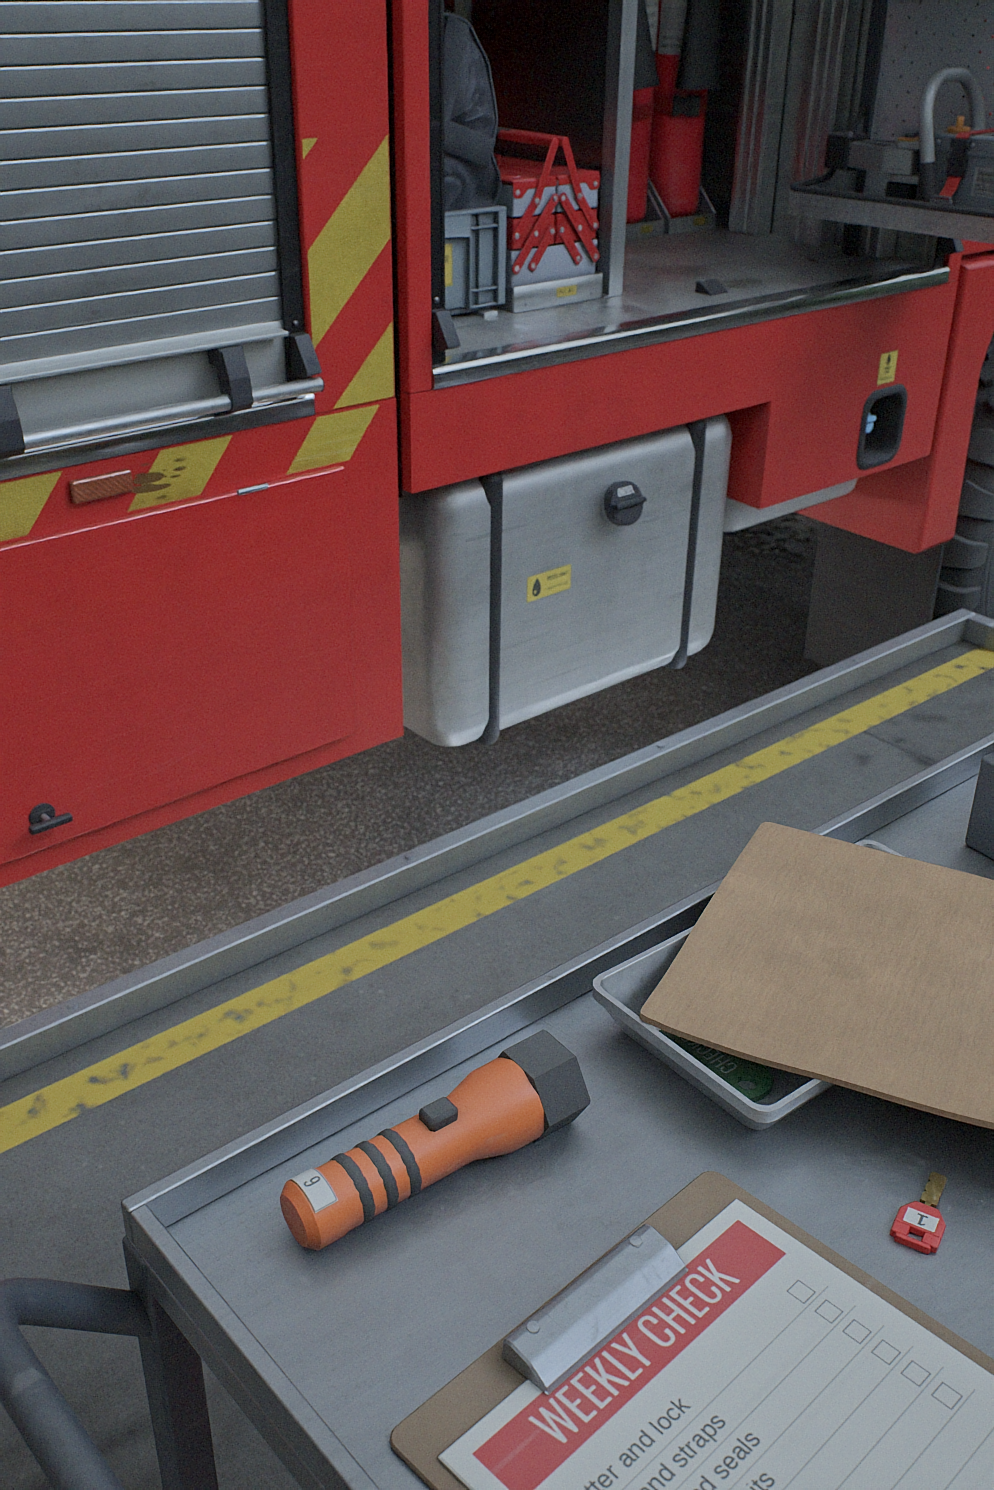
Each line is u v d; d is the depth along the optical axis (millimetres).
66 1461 571
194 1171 727
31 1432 585
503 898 2445
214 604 2108
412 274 2136
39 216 1763
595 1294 672
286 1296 690
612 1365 652
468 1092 754
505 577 2559
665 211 3311
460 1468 606
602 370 2472
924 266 3017
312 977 2250
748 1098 803
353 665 2356
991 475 3582
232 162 1901
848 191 3006
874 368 2989
